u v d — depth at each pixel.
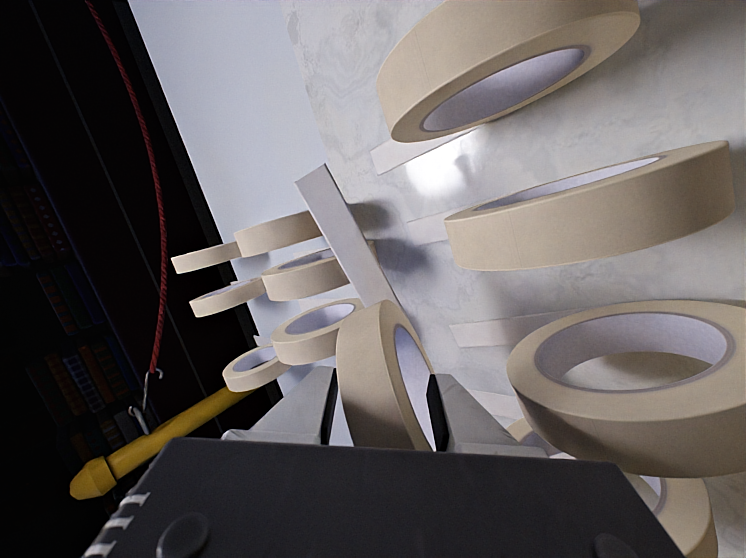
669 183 0.072
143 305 1.436
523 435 0.171
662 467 0.083
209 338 1.630
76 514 2.911
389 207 0.220
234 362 0.391
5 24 1.179
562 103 0.137
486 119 0.148
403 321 0.150
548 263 0.083
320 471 0.053
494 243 0.092
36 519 2.766
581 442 0.095
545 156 0.148
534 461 0.058
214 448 0.055
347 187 0.241
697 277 0.127
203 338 1.610
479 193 0.174
